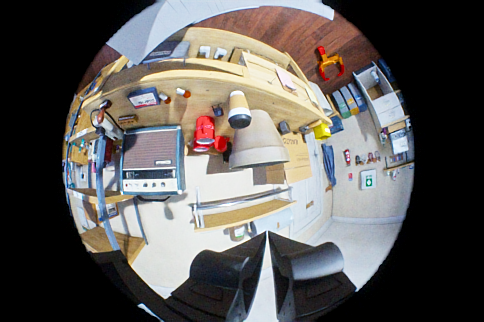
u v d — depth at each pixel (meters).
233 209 0.782
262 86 0.266
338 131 1.324
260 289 0.495
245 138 0.339
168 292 0.278
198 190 0.708
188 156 0.727
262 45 0.489
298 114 0.417
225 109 0.361
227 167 0.826
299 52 0.594
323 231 1.175
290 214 0.713
